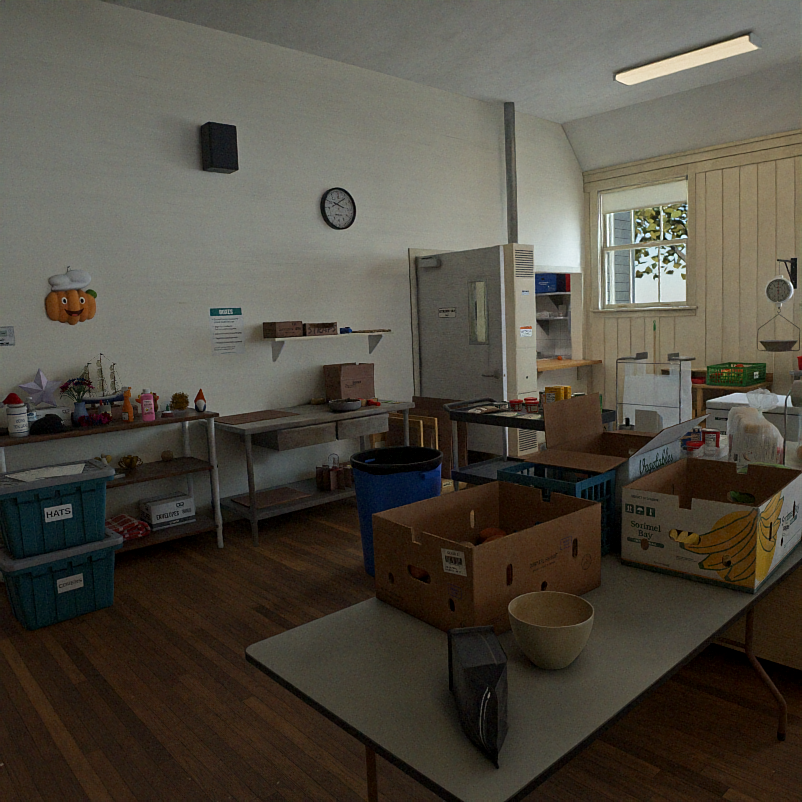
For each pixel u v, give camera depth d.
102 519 3.476
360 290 5.773
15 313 3.988
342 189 5.520
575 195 7.830
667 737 2.265
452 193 6.450
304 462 5.497
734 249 6.722
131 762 2.239
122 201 4.375
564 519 1.669
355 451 5.850
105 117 4.258
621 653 1.437
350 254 5.675
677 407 3.107
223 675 2.815
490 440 5.733
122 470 4.338
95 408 4.191
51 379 4.154
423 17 4.696
